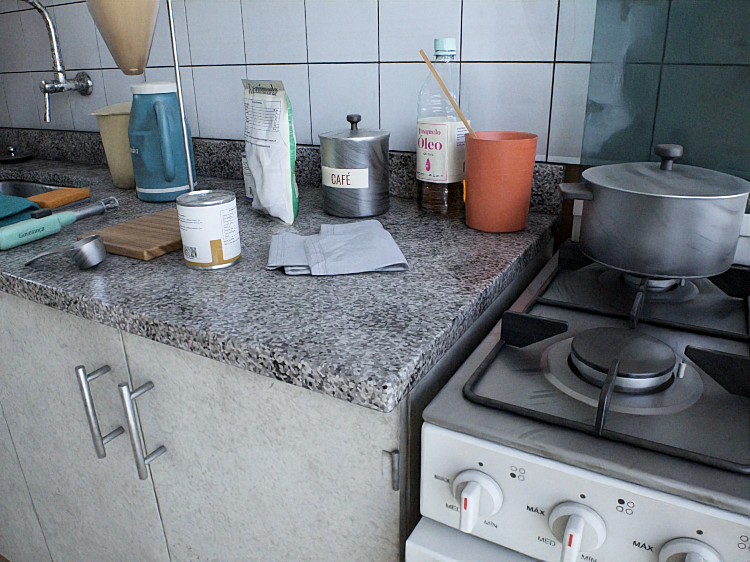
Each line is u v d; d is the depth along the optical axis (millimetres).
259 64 1138
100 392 773
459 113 826
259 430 628
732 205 599
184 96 1261
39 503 1027
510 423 455
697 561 373
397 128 1035
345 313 594
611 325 614
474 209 848
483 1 888
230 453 669
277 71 1119
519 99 913
